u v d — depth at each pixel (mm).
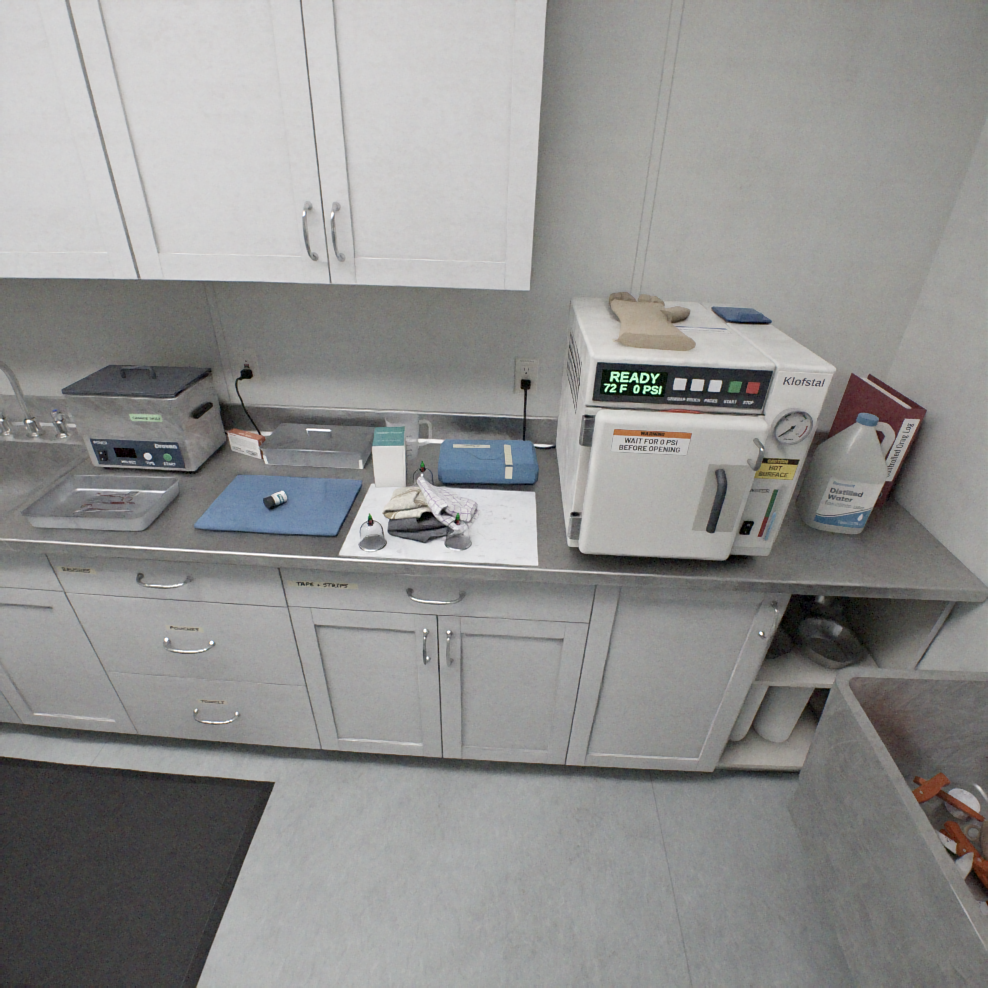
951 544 1321
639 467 1069
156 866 1464
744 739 1729
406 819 1616
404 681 1502
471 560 1236
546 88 1267
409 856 1527
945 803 1034
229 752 1778
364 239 1170
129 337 1633
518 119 1036
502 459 1517
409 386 1677
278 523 1317
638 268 1468
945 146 1280
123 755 1751
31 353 1673
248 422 1746
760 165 1327
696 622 1337
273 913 1392
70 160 1108
